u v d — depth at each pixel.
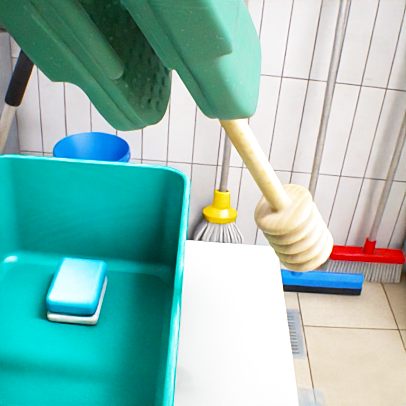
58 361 0.256
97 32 0.105
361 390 1.352
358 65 1.449
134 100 0.123
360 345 1.491
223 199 1.586
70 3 0.096
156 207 0.300
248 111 0.122
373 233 1.656
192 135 1.576
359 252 1.697
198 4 0.090
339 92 1.494
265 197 0.167
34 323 0.276
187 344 0.280
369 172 1.637
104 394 0.242
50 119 1.549
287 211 0.169
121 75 0.119
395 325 1.570
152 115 0.133
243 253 0.351
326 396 1.329
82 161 0.285
